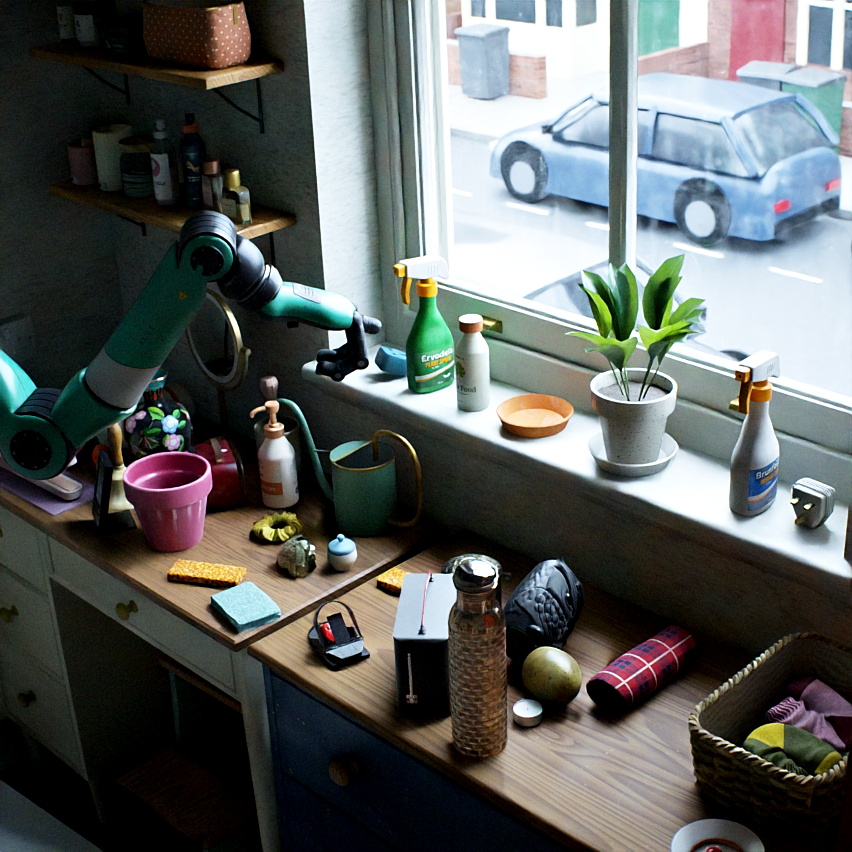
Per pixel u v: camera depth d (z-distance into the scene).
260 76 2.292
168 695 2.832
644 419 2.025
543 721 1.877
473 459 2.313
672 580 2.083
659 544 2.078
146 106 2.645
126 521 2.428
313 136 2.330
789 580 1.917
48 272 2.796
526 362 2.340
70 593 2.589
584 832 1.679
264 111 2.399
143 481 2.370
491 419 2.268
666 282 2.045
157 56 2.336
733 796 1.682
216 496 2.432
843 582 1.809
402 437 2.269
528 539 2.281
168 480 2.393
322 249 2.411
